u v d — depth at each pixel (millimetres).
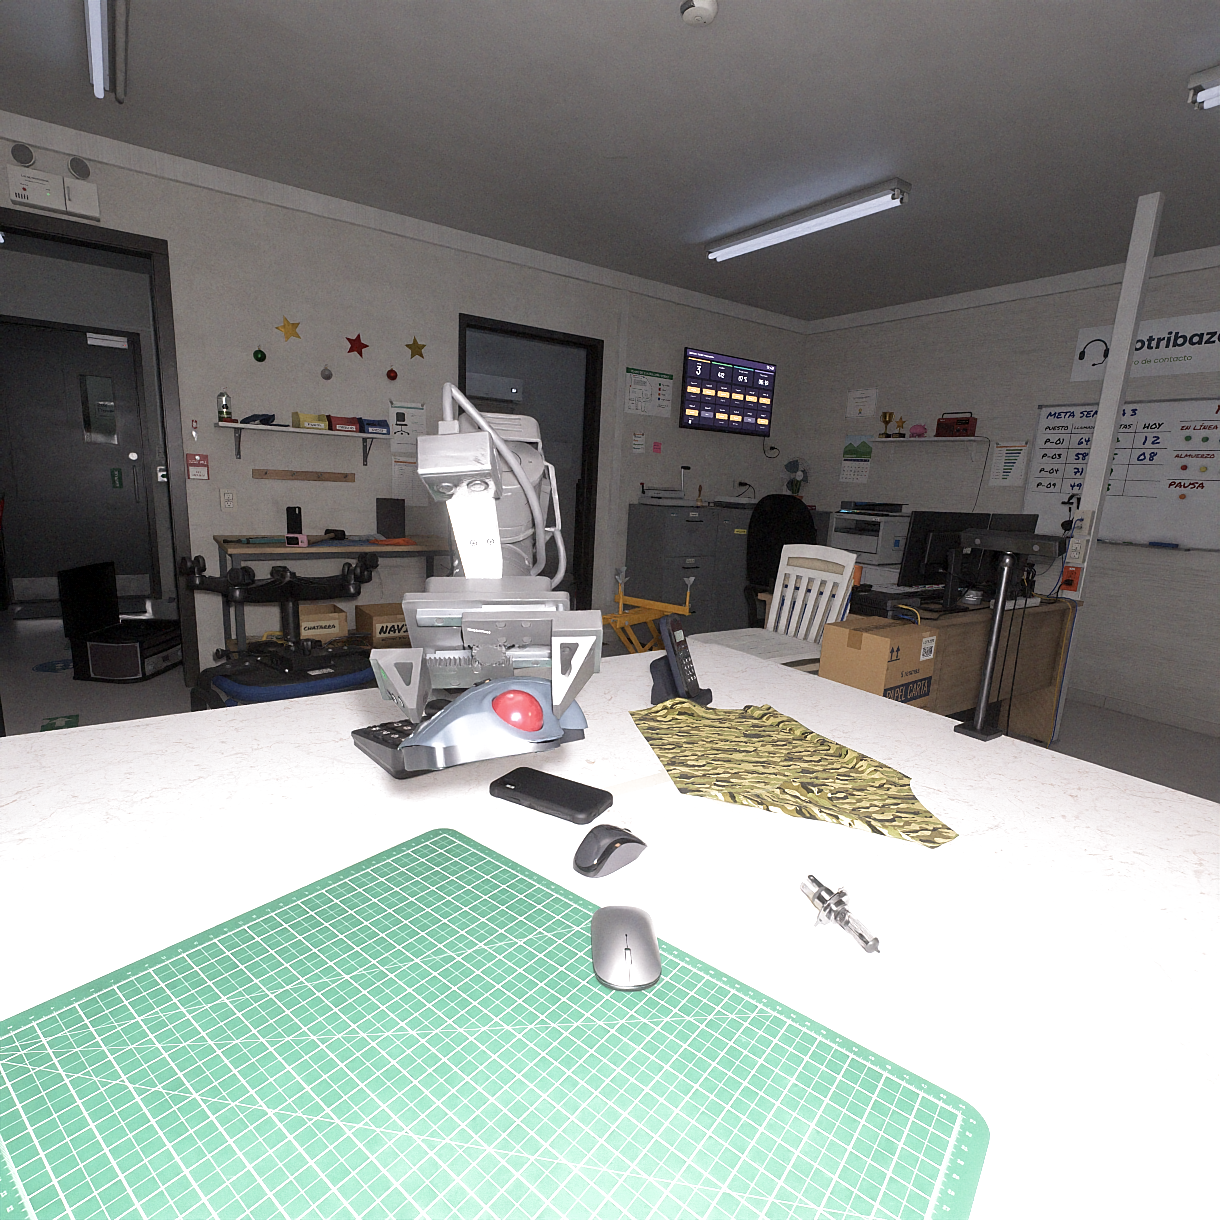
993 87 2290
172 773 936
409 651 439
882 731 1249
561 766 1026
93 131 2961
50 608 5222
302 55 2321
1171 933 704
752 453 5640
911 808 946
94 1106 454
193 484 3481
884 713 1351
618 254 4220
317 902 675
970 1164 446
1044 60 2135
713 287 4824
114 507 5561
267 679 2058
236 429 3535
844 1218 409
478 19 2086
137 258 4880
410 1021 537
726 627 5194
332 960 598
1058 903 745
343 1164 425
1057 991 612
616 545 5049
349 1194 408
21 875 697
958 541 2812
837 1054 527
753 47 2148
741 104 2475
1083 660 4236
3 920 629
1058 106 2380
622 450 4912
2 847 743
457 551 498
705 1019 555
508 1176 423
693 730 1196
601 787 964
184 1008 538
